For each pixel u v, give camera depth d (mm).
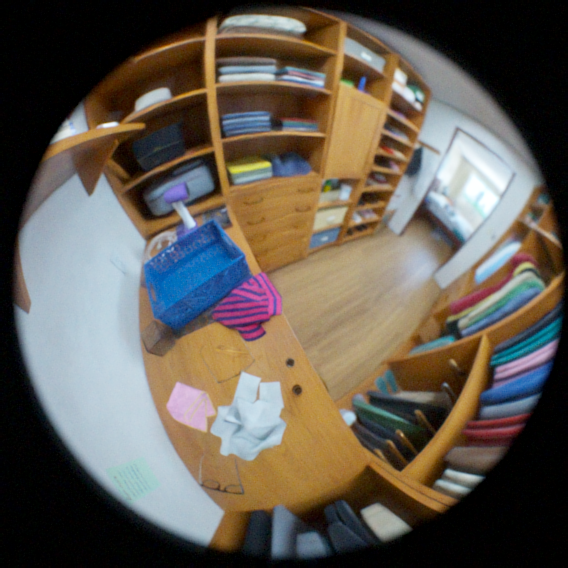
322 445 284
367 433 549
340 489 221
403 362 914
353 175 1001
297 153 988
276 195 912
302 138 841
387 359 1215
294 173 888
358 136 699
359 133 677
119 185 357
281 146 920
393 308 1496
